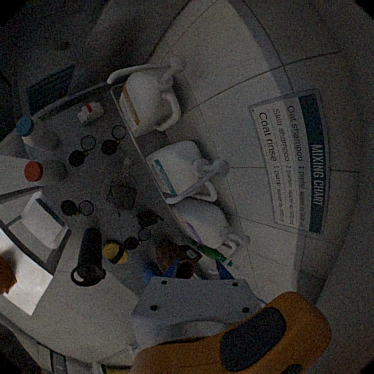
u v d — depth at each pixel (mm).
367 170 87
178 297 108
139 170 529
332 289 129
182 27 217
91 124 406
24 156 388
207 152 450
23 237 723
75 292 1020
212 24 174
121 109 380
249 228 491
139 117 341
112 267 493
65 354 678
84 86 323
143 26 196
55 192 361
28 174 183
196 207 516
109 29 157
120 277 513
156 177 497
